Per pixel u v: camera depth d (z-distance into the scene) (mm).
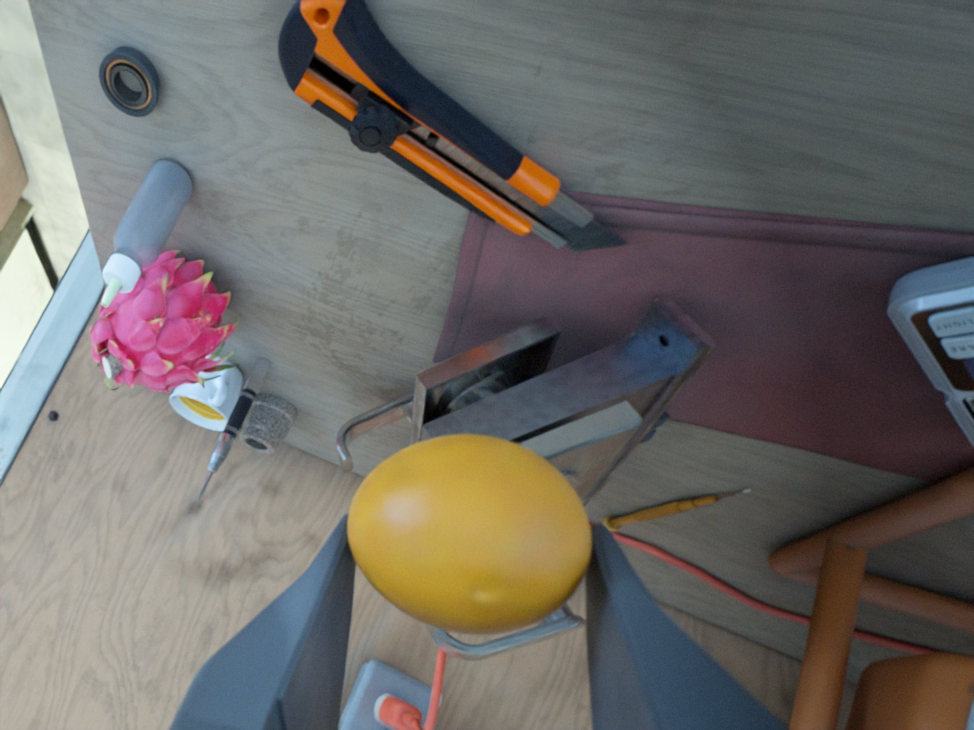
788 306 237
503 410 285
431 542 127
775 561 375
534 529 119
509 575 121
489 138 229
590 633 131
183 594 635
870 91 171
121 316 392
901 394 247
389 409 417
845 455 289
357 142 243
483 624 129
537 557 119
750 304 244
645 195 227
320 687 142
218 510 651
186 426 682
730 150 201
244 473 655
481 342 343
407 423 474
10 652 655
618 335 291
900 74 165
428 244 300
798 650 495
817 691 300
